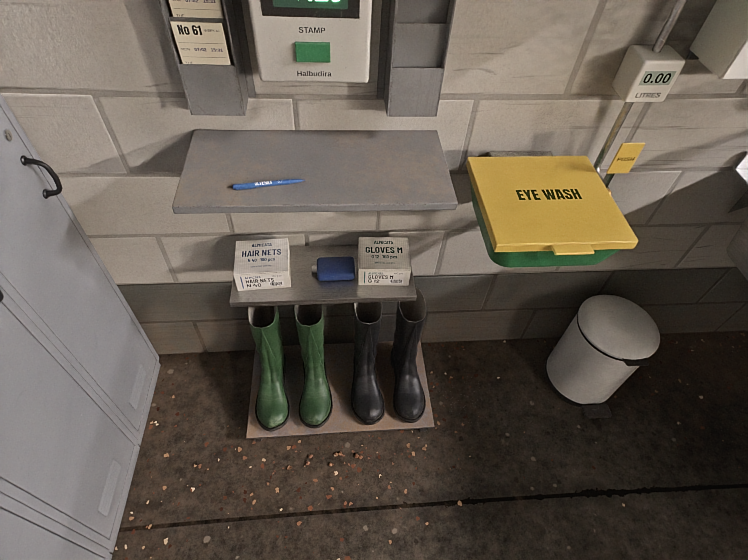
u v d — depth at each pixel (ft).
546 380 5.849
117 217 4.104
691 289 5.653
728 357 6.239
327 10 2.555
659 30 3.243
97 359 4.167
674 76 3.231
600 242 3.118
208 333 5.553
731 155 4.131
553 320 5.946
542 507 4.920
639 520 4.898
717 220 4.757
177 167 3.758
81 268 3.943
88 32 2.962
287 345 5.896
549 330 6.124
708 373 6.066
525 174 3.542
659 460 5.308
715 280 5.550
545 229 3.163
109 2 2.846
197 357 5.825
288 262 4.108
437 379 5.798
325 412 5.097
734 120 3.855
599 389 5.298
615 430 5.503
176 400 5.457
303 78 2.833
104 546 4.253
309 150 3.412
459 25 3.098
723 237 4.966
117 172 3.751
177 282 4.825
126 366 4.731
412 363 5.226
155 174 3.800
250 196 3.058
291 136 3.512
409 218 4.384
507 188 3.424
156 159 3.687
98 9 2.870
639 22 3.190
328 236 4.480
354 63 2.788
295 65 2.770
